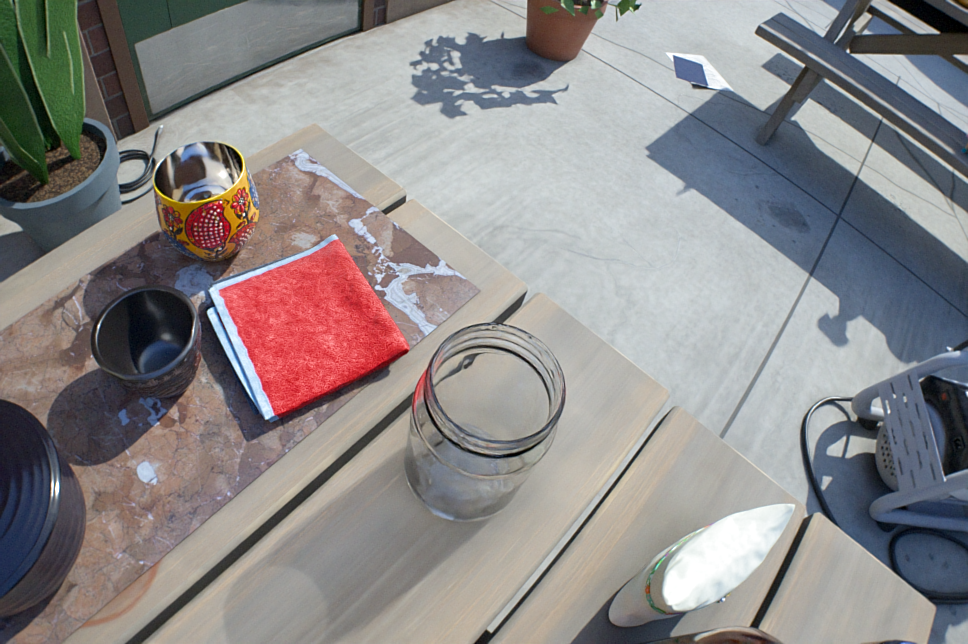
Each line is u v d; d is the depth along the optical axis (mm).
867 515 1225
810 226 1837
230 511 343
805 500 1228
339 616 318
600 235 1617
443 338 447
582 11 1848
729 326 1502
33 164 1023
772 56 2628
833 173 2079
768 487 414
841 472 1287
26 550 236
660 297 1519
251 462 363
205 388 386
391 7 2075
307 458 373
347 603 324
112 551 309
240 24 1626
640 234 1649
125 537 316
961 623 1084
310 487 375
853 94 1675
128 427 358
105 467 339
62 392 361
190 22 1481
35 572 247
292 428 382
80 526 288
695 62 2381
